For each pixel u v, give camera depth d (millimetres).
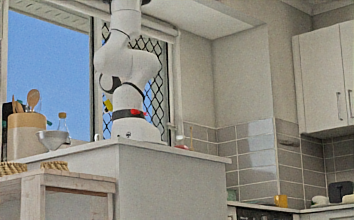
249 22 5244
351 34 5173
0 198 2802
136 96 2843
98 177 2475
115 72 2863
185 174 2819
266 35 5256
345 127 5195
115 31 2897
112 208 2527
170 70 5191
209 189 2912
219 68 5476
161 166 2725
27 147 3113
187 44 5337
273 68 5222
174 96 5164
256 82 5246
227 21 5210
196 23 5227
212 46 5552
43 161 2816
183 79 5229
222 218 2940
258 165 5113
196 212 2827
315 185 5343
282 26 5421
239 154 5230
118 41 2868
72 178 2399
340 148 5435
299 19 5630
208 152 5277
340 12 5628
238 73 5359
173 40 5199
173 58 5227
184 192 2795
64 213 2696
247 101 5268
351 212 4651
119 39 2872
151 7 4916
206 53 5490
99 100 4615
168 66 5192
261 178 5080
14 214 2874
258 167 5110
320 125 5212
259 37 5292
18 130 3132
